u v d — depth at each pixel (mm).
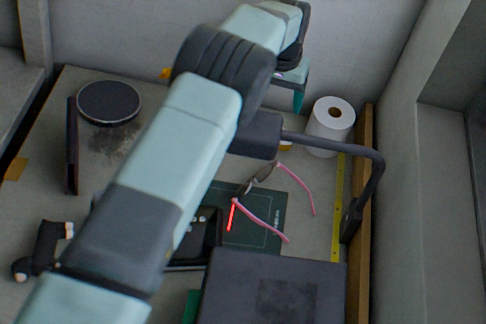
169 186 564
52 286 486
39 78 1103
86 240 514
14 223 932
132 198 546
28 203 960
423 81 1028
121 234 527
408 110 1077
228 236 1062
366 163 1193
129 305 502
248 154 903
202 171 588
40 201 969
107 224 527
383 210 1087
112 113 1100
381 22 1158
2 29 1100
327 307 906
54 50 1147
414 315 821
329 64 1232
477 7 898
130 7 1085
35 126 1048
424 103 1052
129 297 515
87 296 490
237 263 892
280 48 789
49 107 1082
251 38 703
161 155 575
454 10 953
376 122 1296
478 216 924
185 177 574
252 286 879
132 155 566
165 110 598
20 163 995
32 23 1039
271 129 907
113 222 529
